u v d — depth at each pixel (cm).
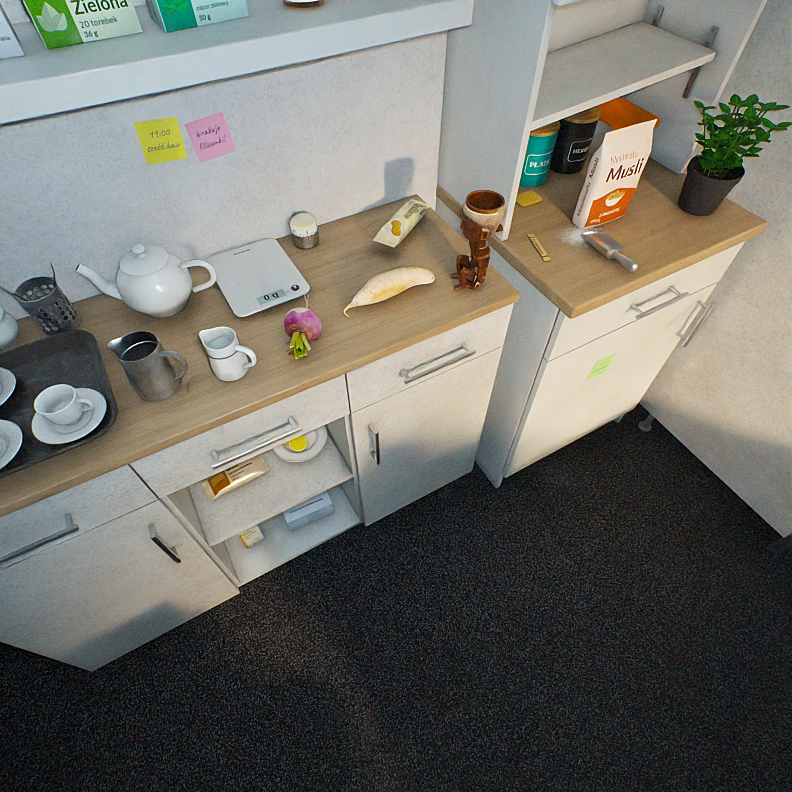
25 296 103.1
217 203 108.7
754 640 151.0
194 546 119.1
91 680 145.3
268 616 155.1
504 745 135.6
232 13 75.8
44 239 97.3
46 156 88.3
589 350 129.5
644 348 148.1
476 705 141.0
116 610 122.3
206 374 96.2
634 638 151.2
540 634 151.8
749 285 137.9
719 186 116.6
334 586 160.4
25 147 86.0
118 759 134.4
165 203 103.4
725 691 143.2
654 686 143.8
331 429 139.5
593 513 174.9
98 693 143.4
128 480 91.3
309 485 135.6
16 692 143.8
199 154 100.0
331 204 122.8
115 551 104.9
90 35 70.4
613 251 112.6
